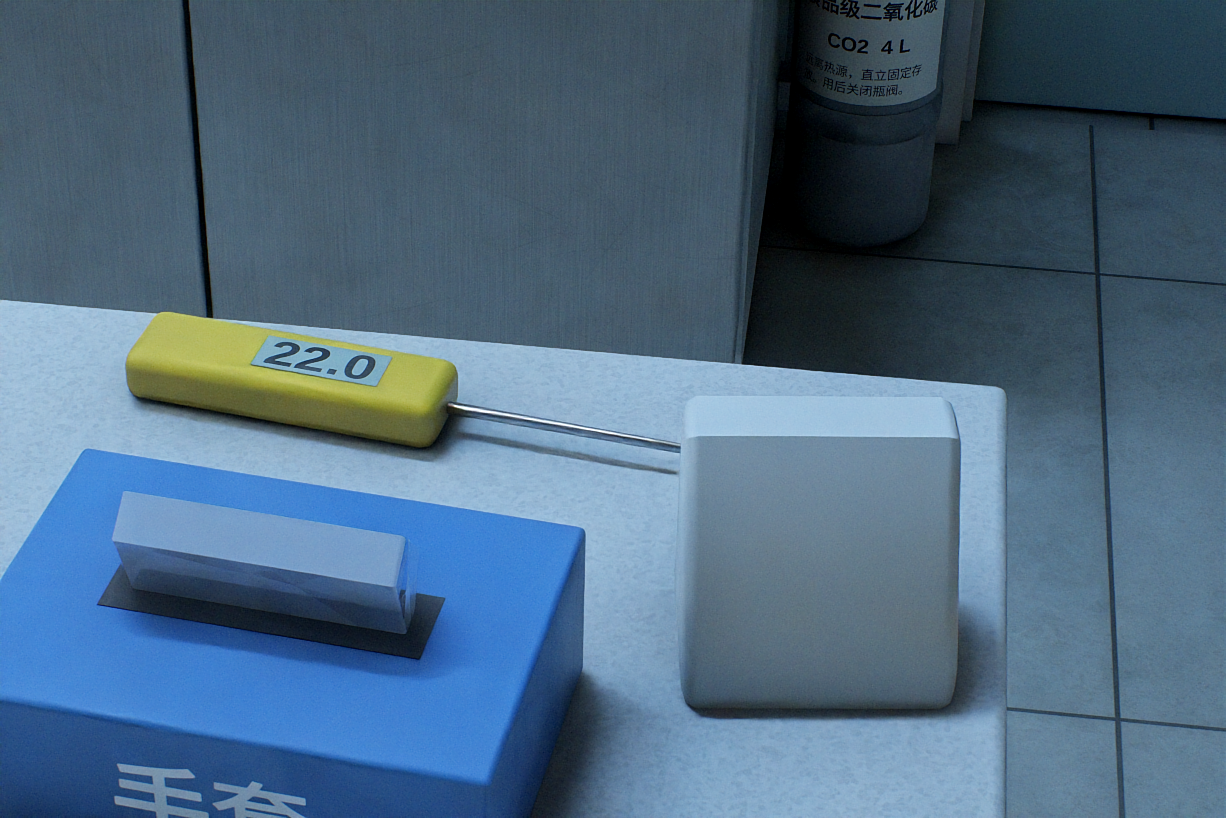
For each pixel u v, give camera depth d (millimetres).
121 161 2058
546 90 1979
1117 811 1927
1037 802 1932
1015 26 2668
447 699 660
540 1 1937
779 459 723
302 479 810
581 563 716
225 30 1981
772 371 861
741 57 1945
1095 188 2605
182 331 841
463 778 639
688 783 710
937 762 719
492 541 710
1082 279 2477
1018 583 2127
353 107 2007
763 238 2520
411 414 814
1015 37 2675
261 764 650
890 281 2467
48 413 834
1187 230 2549
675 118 1980
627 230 2042
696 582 725
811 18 2384
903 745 724
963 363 2366
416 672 668
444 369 829
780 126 2675
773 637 727
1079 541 2171
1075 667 2049
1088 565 2147
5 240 2114
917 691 732
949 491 725
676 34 1940
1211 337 2407
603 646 753
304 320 2125
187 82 2013
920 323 2414
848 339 2391
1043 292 2458
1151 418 2307
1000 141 2672
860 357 2369
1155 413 2313
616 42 1950
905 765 718
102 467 731
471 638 679
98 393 843
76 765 665
